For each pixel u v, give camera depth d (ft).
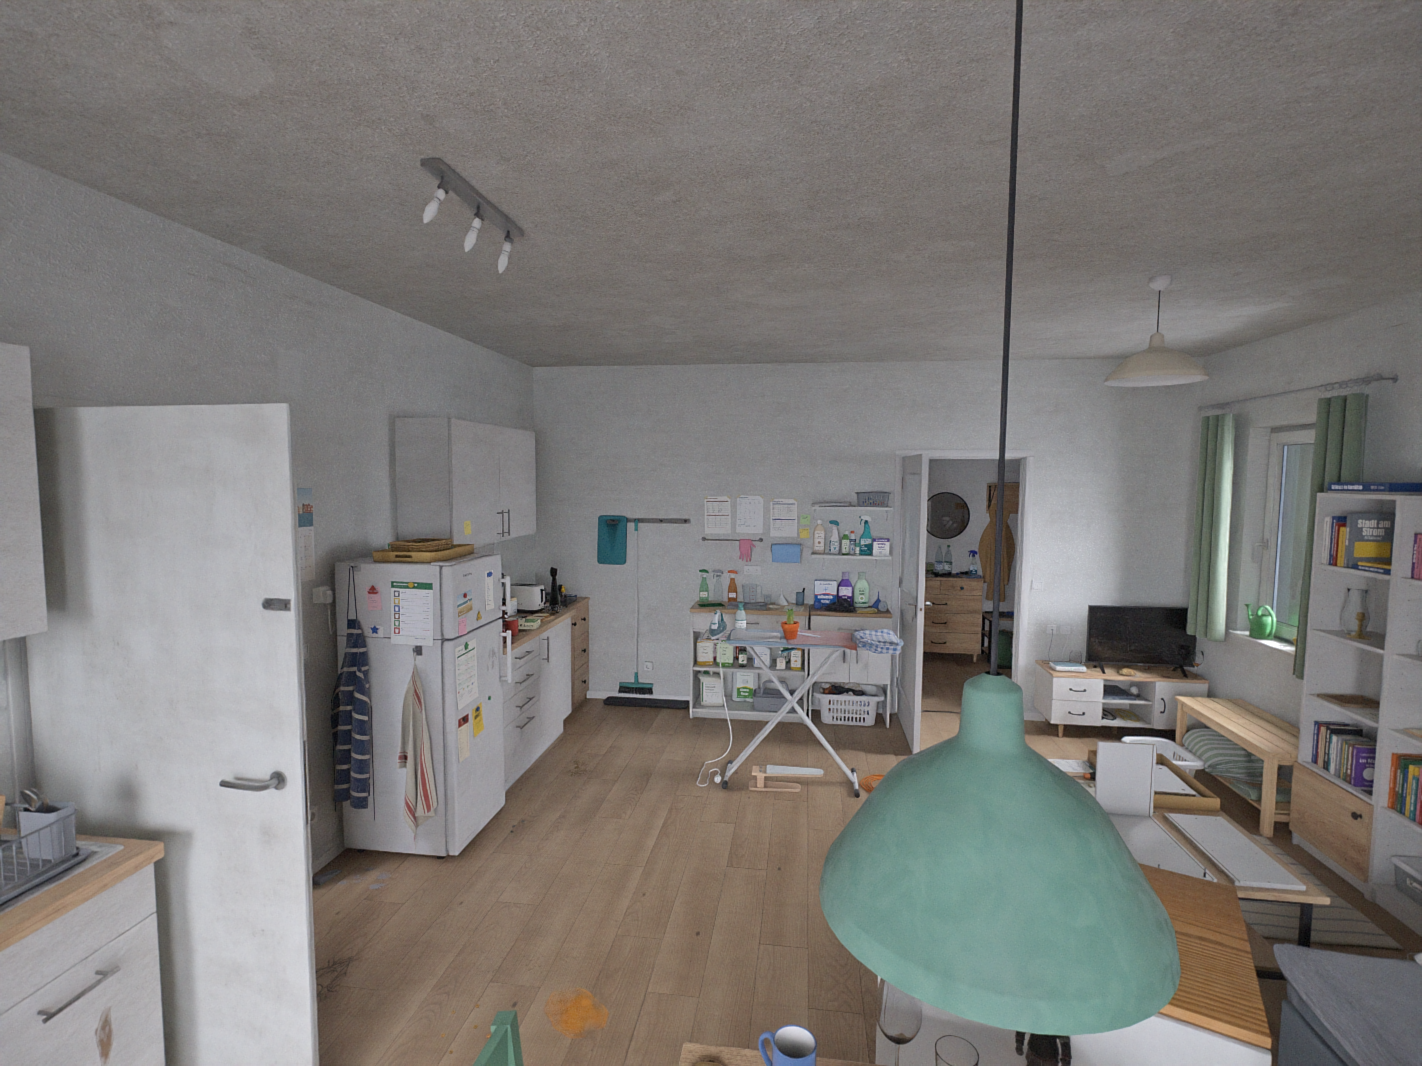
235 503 6.020
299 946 6.218
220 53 4.947
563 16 4.523
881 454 17.981
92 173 6.944
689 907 10.037
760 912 9.934
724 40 4.759
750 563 18.651
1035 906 1.848
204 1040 6.543
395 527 12.823
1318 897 7.821
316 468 10.733
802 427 18.199
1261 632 14.436
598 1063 7.358
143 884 5.888
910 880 1.989
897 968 1.909
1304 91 5.331
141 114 5.796
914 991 1.870
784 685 18.748
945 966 1.842
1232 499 15.568
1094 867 1.920
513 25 4.617
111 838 6.024
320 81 5.290
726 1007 8.148
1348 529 10.946
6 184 6.539
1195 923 5.626
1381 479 11.537
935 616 23.604
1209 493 15.479
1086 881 1.891
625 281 10.647
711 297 11.558
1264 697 14.368
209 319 8.774
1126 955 1.829
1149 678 16.199
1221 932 5.516
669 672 19.180
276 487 5.916
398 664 10.976
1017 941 1.818
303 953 6.214
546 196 7.434
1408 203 7.456
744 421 18.390
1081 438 17.302
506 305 12.199
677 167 6.716
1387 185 7.008
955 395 17.627
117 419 6.234
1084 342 15.112
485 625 11.996
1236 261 9.466
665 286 10.911
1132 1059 4.804
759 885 10.592
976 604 23.393
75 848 5.649
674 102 5.551
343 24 4.619
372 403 12.082
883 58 4.950
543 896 10.275
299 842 6.135
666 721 17.671
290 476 5.896
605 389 18.828
